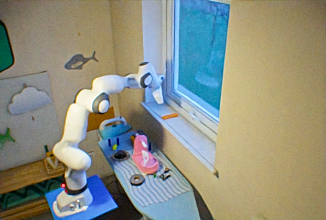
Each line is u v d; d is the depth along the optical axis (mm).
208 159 1698
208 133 1890
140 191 1773
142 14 2001
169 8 1968
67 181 1621
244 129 1330
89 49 2615
